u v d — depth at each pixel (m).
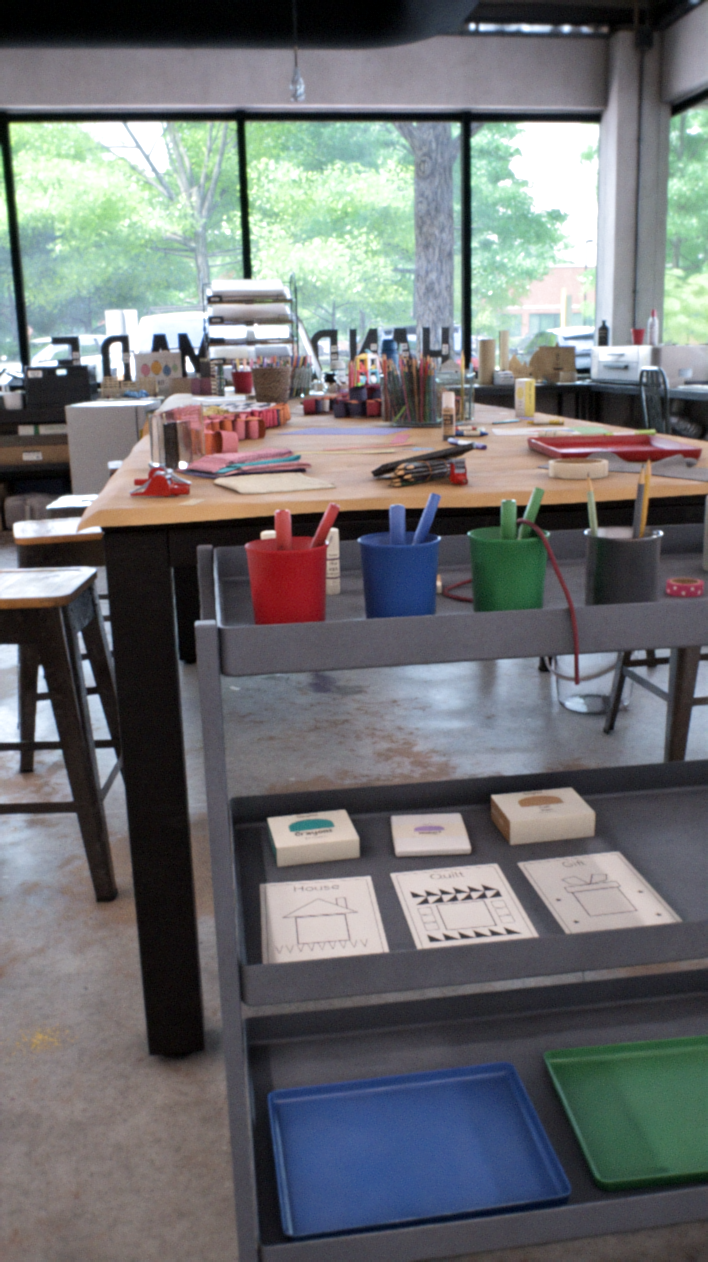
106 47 6.460
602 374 7.438
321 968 1.097
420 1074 1.495
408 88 7.515
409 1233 1.196
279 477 1.783
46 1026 1.827
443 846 1.414
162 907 1.656
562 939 1.129
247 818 1.515
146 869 1.637
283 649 1.009
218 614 1.048
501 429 2.787
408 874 1.365
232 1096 1.120
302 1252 1.182
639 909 1.263
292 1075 1.531
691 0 7.007
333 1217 1.267
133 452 2.543
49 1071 1.710
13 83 7.157
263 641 1.004
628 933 1.139
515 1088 1.481
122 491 1.699
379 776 2.880
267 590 1.059
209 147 29.726
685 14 7.096
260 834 1.491
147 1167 1.499
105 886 2.242
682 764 1.591
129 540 1.512
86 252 30.854
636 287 7.852
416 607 1.079
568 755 2.991
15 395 7.017
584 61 7.633
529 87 7.625
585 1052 1.540
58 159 27.382
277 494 1.610
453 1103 1.458
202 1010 1.742
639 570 1.100
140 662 1.557
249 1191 1.152
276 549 1.065
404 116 7.658
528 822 1.435
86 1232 1.386
